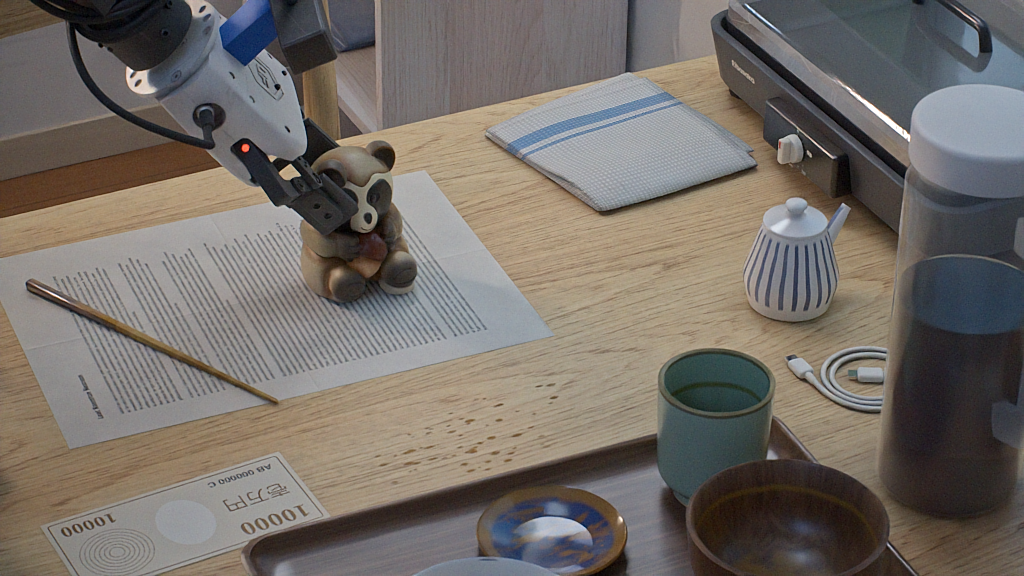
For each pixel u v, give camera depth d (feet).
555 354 5.590
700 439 4.964
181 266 5.839
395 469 5.216
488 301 5.759
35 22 7.126
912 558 5.021
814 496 4.908
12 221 5.982
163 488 5.128
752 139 6.431
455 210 6.090
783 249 5.649
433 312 5.713
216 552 4.961
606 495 5.139
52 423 5.305
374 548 4.968
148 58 5.261
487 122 6.461
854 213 6.140
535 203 6.131
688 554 4.986
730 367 5.130
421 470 5.216
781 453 5.264
